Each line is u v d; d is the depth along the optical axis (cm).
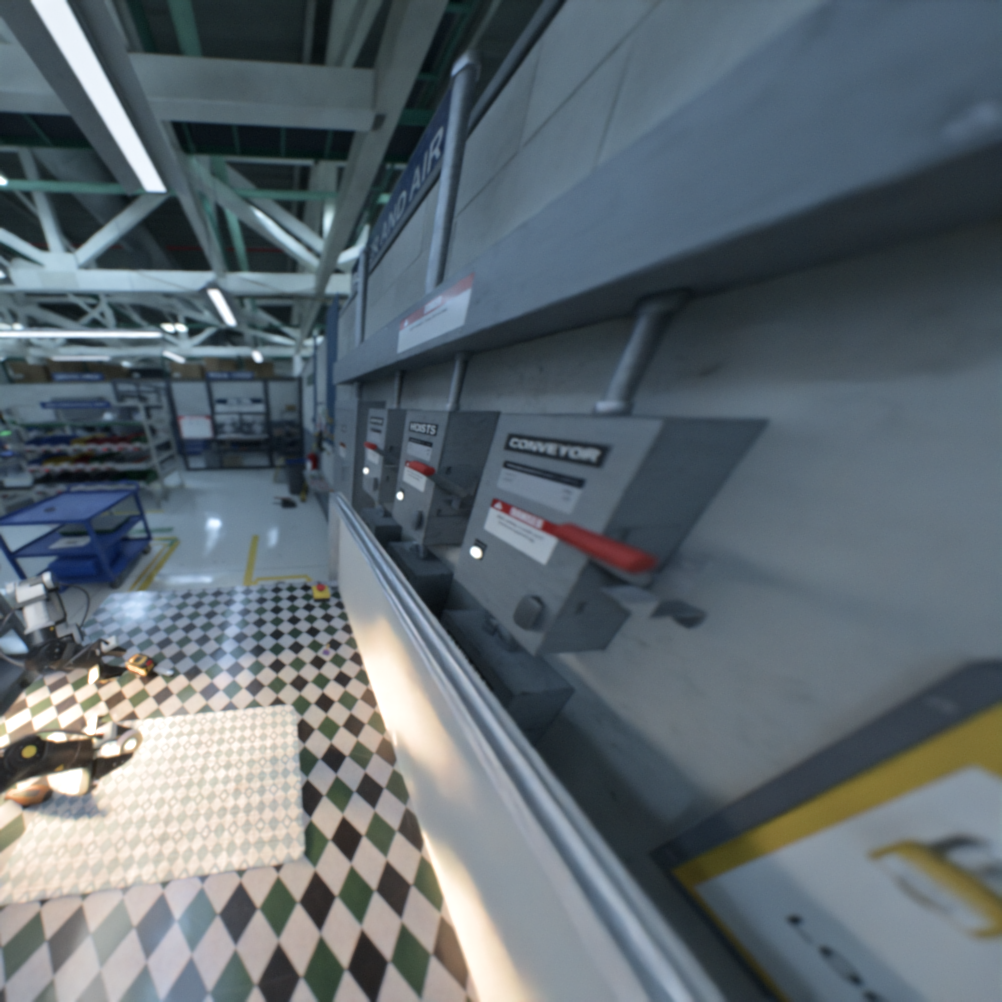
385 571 59.9
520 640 45.3
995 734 18.7
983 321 19.2
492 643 58.3
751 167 19.3
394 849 52.6
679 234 22.9
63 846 53.5
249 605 117.5
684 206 22.5
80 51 85.9
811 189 17.3
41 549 203.5
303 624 106.9
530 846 23.7
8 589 76.5
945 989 20.6
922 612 21.6
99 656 77.8
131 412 612.8
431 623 44.7
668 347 34.7
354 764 65.1
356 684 83.7
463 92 56.0
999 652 19.4
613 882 20.4
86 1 76.7
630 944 18.5
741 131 19.6
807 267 25.1
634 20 37.4
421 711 51.6
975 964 19.6
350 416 138.3
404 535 115.6
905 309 21.6
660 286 28.8
